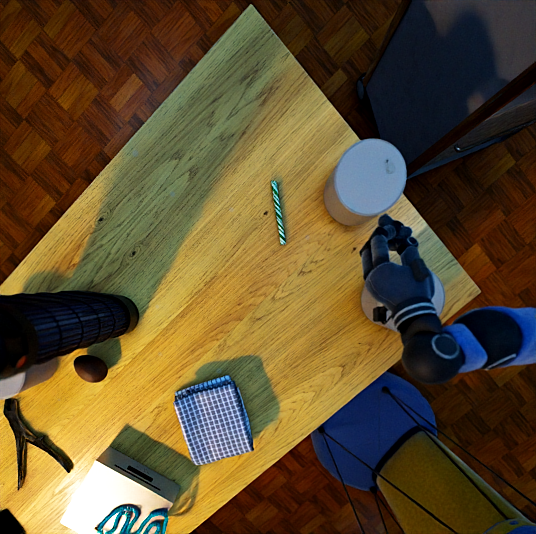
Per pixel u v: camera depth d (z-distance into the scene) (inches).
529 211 54.87
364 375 30.29
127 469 30.79
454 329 18.05
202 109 26.25
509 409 61.77
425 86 36.37
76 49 51.66
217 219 27.88
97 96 52.90
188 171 27.18
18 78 52.64
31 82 52.71
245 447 29.08
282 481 65.79
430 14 32.02
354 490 65.84
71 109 53.36
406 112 41.41
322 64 51.33
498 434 62.81
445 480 43.11
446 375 17.25
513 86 26.25
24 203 56.40
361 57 51.02
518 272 56.85
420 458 49.25
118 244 28.46
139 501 30.31
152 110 53.13
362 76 49.71
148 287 29.14
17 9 50.77
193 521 33.75
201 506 33.38
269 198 27.46
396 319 19.47
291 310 29.26
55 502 33.67
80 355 29.36
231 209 27.69
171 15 50.48
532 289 57.36
